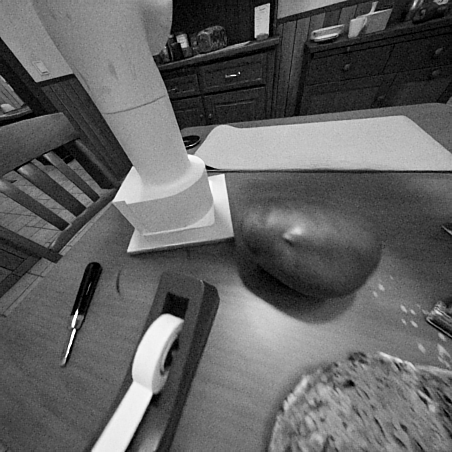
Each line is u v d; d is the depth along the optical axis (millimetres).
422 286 179
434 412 117
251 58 1115
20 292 1180
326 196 289
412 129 362
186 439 138
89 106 1638
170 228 272
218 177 364
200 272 235
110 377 174
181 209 245
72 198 582
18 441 154
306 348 162
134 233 293
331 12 1184
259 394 147
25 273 1293
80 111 1566
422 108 434
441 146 314
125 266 265
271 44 1036
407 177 285
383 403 123
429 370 131
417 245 208
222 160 415
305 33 1286
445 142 329
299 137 433
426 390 126
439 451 106
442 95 1077
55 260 528
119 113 165
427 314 163
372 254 126
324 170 329
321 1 1163
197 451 133
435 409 117
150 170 214
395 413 120
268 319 183
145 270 253
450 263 189
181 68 1259
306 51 1240
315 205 141
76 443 147
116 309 221
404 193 264
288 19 1253
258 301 197
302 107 1303
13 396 178
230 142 482
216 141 471
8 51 1115
